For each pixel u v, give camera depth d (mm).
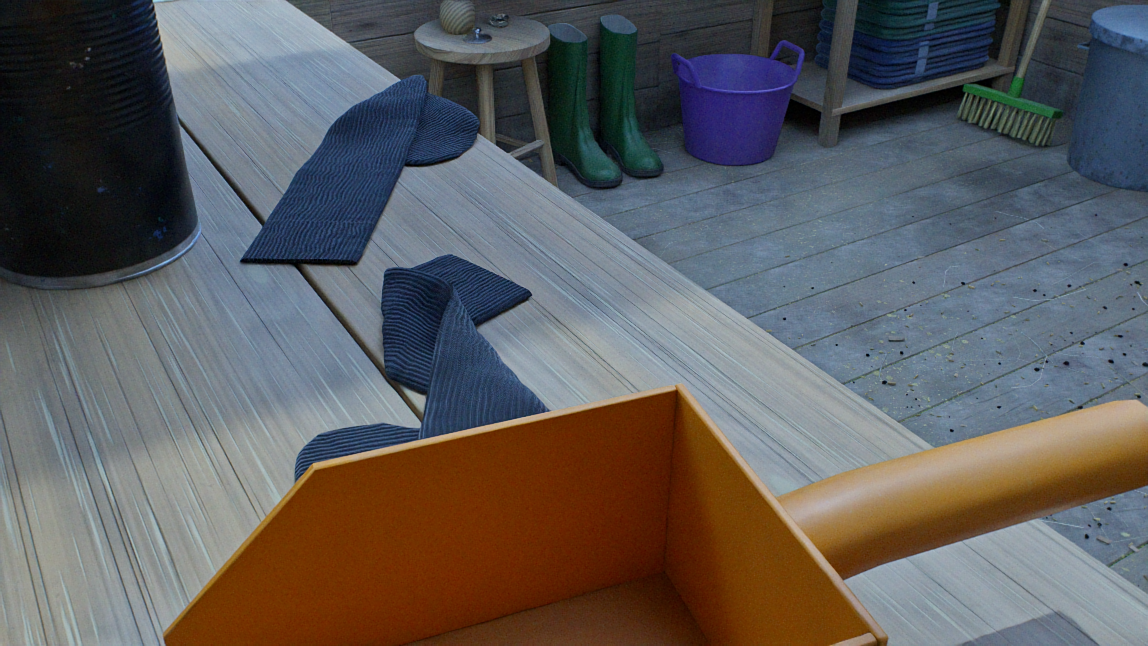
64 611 319
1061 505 285
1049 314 2222
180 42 824
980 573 335
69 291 486
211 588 268
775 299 2268
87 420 401
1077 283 2339
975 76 3230
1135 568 1580
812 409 411
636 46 2798
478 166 616
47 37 430
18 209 466
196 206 567
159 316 468
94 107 453
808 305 2246
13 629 313
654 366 436
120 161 470
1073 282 2343
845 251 2464
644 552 322
